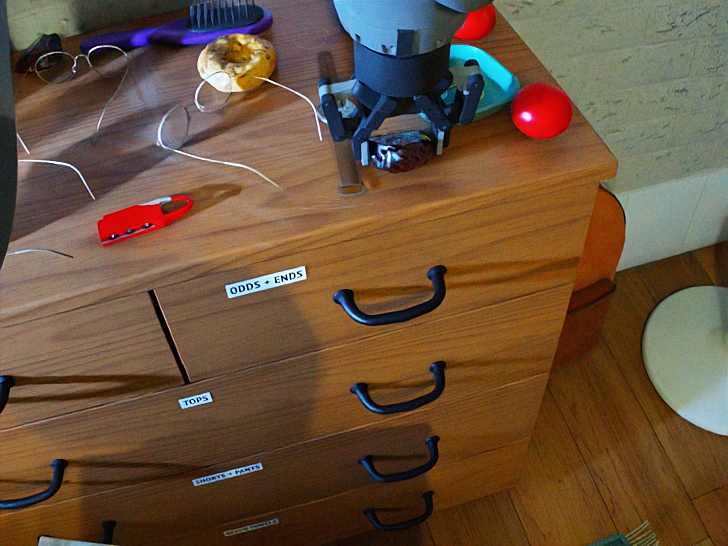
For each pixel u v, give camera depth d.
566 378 1.500
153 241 0.661
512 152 0.711
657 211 1.537
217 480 0.961
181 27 0.852
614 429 1.420
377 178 0.696
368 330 0.803
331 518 1.152
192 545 1.097
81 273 0.642
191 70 0.824
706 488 1.325
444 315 0.822
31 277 0.642
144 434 0.836
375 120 0.634
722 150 1.460
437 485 1.168
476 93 0.628
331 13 0.884
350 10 0.498
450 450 1.083
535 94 0.687
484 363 0.923
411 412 0.967
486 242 0.748
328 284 0.729
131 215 0.669
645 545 1.267
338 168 0.704
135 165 0.727
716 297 1.571
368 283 0.745
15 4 0.854
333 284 0.731
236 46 0.811
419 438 1.026
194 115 0.771
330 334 0.790
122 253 0.654
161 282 0.650
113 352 0.715
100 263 0.648
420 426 1.000
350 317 0.735
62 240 0.668
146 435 0.838
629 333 1.559
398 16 0.483
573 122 0.737
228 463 0.935
